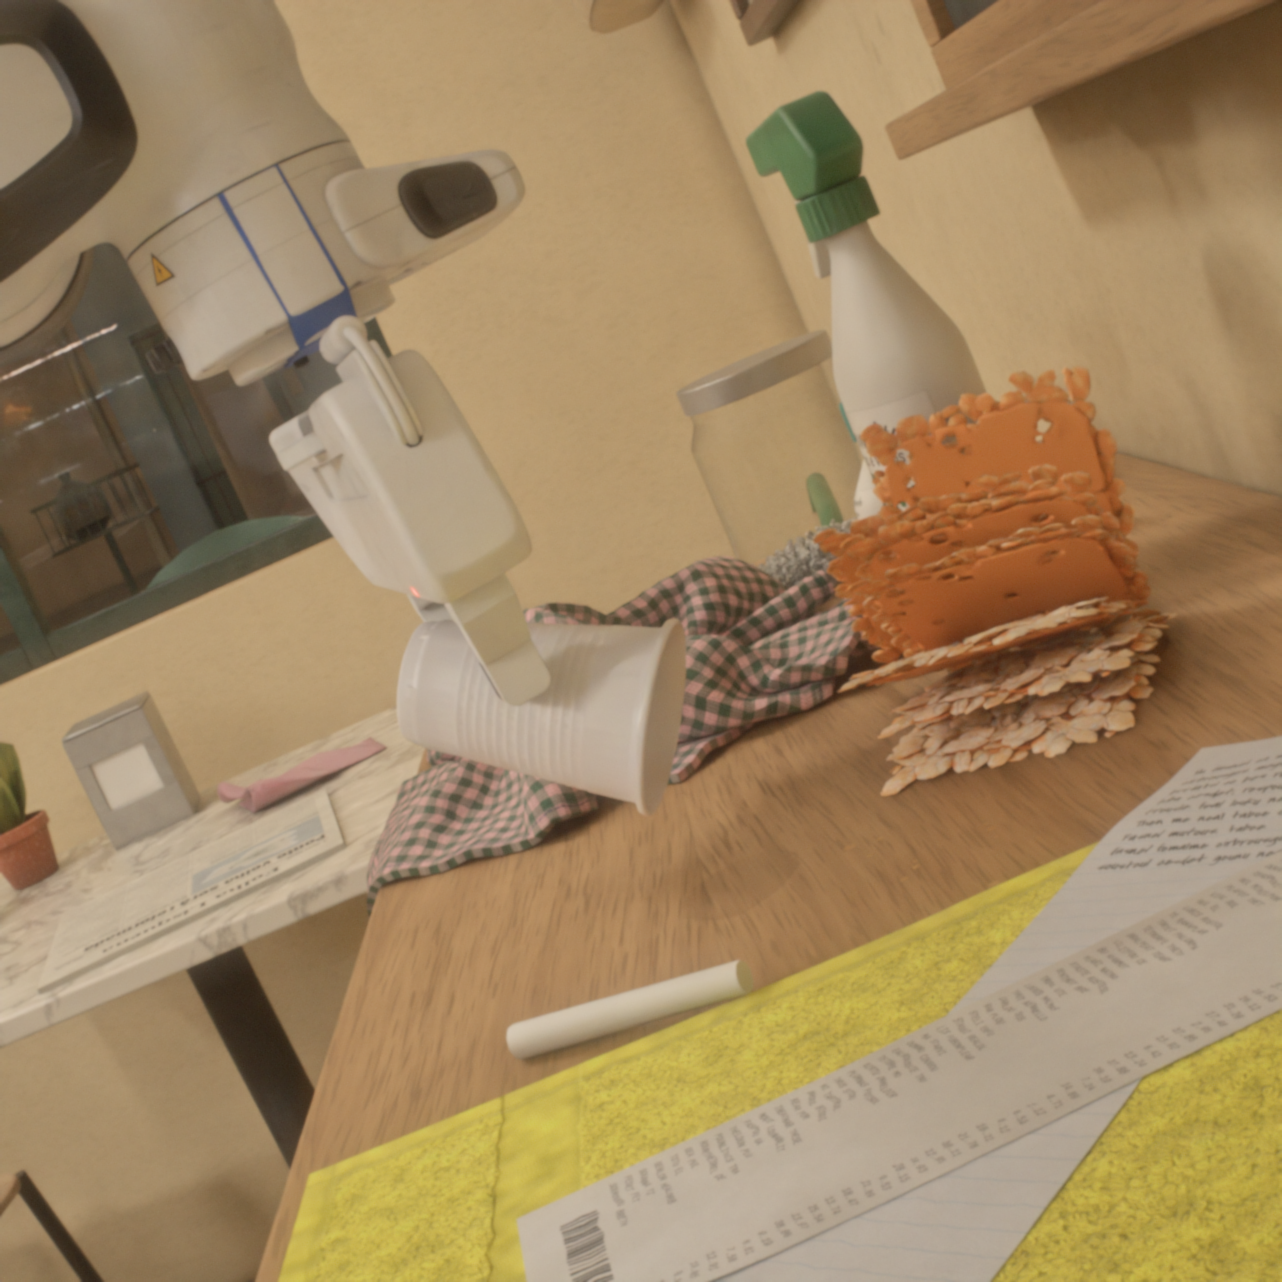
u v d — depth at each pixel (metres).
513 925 0.664
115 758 2.065
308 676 2.277
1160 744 0.563
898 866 0.560
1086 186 0.880
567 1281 0.392
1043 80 0.623
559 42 2.140
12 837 2.065
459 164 0.599
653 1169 0.426
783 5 1.351
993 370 1.272
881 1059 0.430
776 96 1.678
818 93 0.735
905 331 0.732
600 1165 0.441
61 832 2.305
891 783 0.630
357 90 2.143
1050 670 0.615
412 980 0.652
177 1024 2.360
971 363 0.743
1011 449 0.706
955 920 0.492
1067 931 0.454
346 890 1.538
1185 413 0.881
